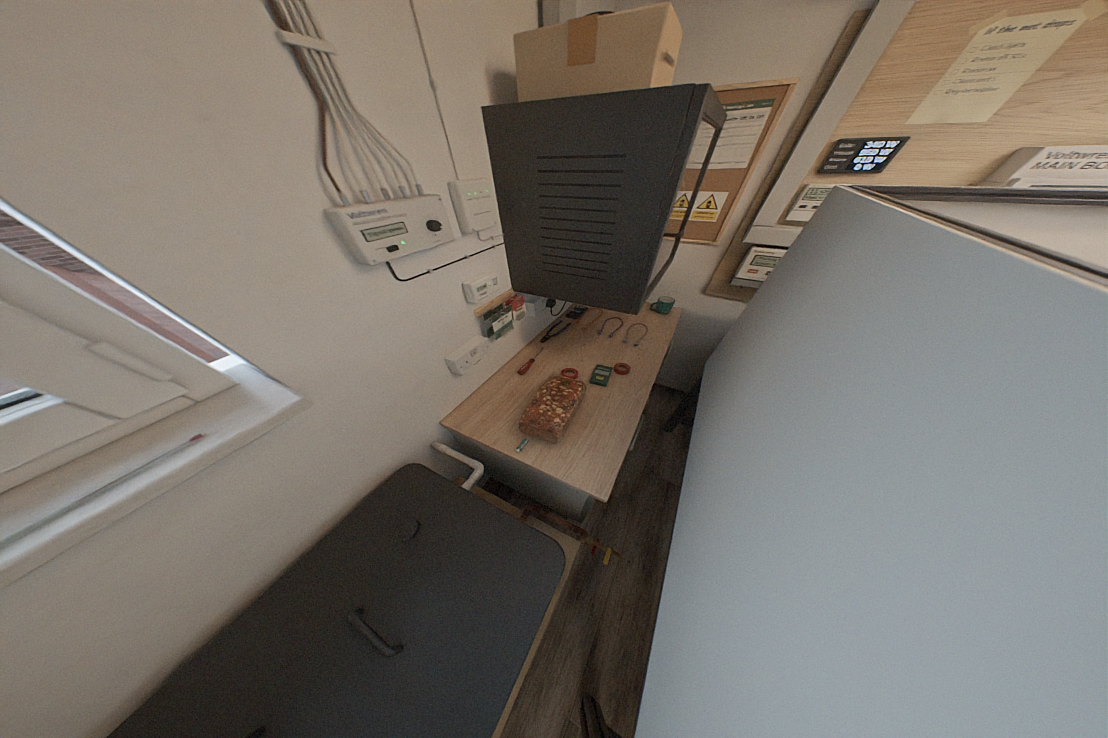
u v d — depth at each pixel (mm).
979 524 162
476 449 945
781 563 293
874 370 285
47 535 256
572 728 791
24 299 260
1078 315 160
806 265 576
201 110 277
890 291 312
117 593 364
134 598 381
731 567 374
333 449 562
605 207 583
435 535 575
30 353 262
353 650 443
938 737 142
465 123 533
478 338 827
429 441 843
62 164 230
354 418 577
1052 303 173
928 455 203
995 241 236
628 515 1251
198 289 322
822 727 193
